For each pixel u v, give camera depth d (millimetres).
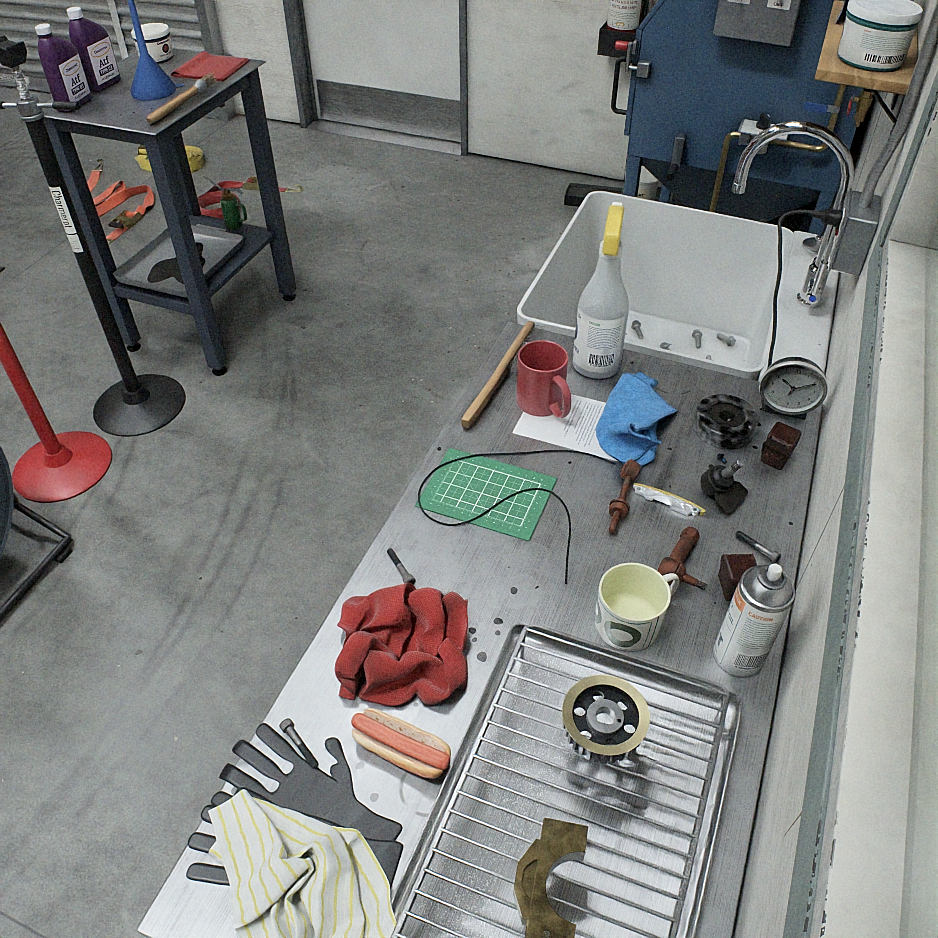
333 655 1071
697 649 1075
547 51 3516
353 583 1150
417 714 1013
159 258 2818
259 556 2311
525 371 1328
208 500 2455
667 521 1226
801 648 977
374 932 819
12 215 3639
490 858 890
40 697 2004
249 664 2074
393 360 2905
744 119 2083
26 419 2703
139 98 2351
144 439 2635
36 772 1871
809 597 1025
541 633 1020
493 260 3346
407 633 1081
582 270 2082
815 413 1389
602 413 1388
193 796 1838
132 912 1665
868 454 881
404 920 795
